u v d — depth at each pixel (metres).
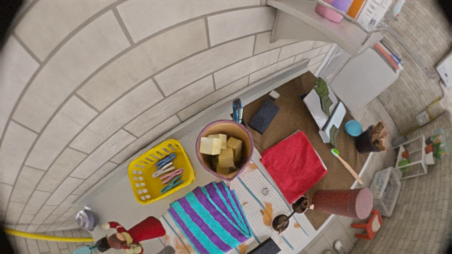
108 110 0.176
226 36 0.211
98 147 0.211
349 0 0.099
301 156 0.361
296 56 0.418
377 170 1.136
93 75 0.117
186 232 0.271
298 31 0.209
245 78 0.366
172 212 0.291
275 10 0.202
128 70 0.154
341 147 0.379
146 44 0.142
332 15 0.133
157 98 0.238
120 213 0.295
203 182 0.345
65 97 0.099
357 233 0.874
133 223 0.288
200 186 0.323
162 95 0.240
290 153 0.365
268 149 0.372
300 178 0.337
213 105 0.375
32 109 0.058
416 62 0.625
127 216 0.294
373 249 0.576
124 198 0.315
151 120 0.273
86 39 0.078
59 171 0.150
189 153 0.374
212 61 0.247
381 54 0.895
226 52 0.247
